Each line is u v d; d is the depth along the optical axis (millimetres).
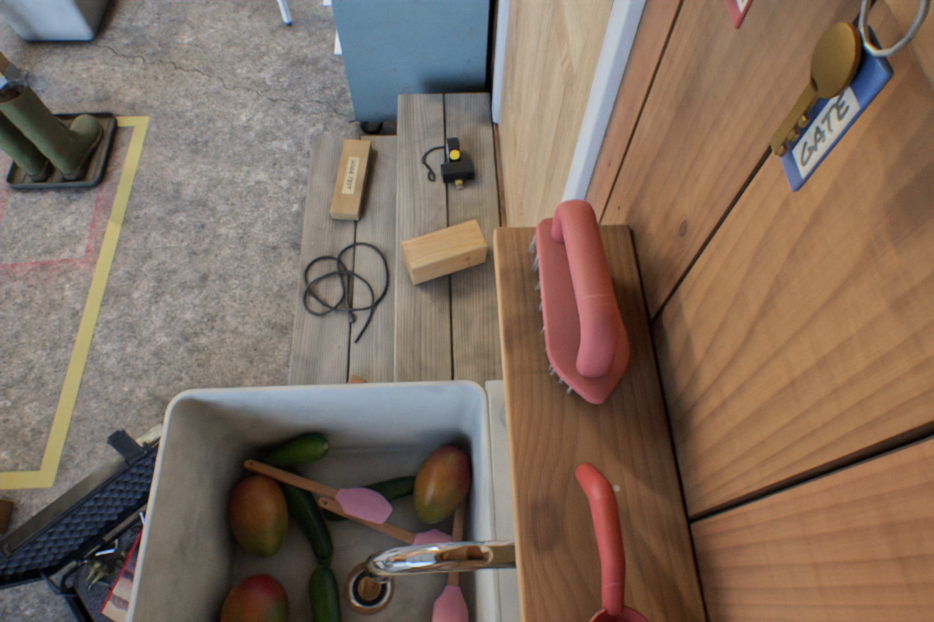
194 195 2137
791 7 285
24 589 1562
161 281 1978
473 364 1472
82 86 2370
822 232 265
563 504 429
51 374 1829
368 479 1159
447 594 1039
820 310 269
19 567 1324
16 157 2030
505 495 848
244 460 1156
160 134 2263
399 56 1890
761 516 326
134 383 1819
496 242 529
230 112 2317
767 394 316
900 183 219
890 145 223
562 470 439
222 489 1056
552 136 945
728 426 361
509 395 465
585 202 451
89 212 2099
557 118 900
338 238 1847
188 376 1830
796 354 288
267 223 2086
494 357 1481
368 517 1053
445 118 1885
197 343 1880
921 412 213
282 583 1075
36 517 1212
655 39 465
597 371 428
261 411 986
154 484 850
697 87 393
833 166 257
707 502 395
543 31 995
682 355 429
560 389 468
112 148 2230
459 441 1164
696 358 405
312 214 1887
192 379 1826
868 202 236
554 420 456
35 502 1660
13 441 1736
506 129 1593
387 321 1722
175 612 879
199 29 2525
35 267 1997
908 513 220
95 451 1725
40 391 1804
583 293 413
